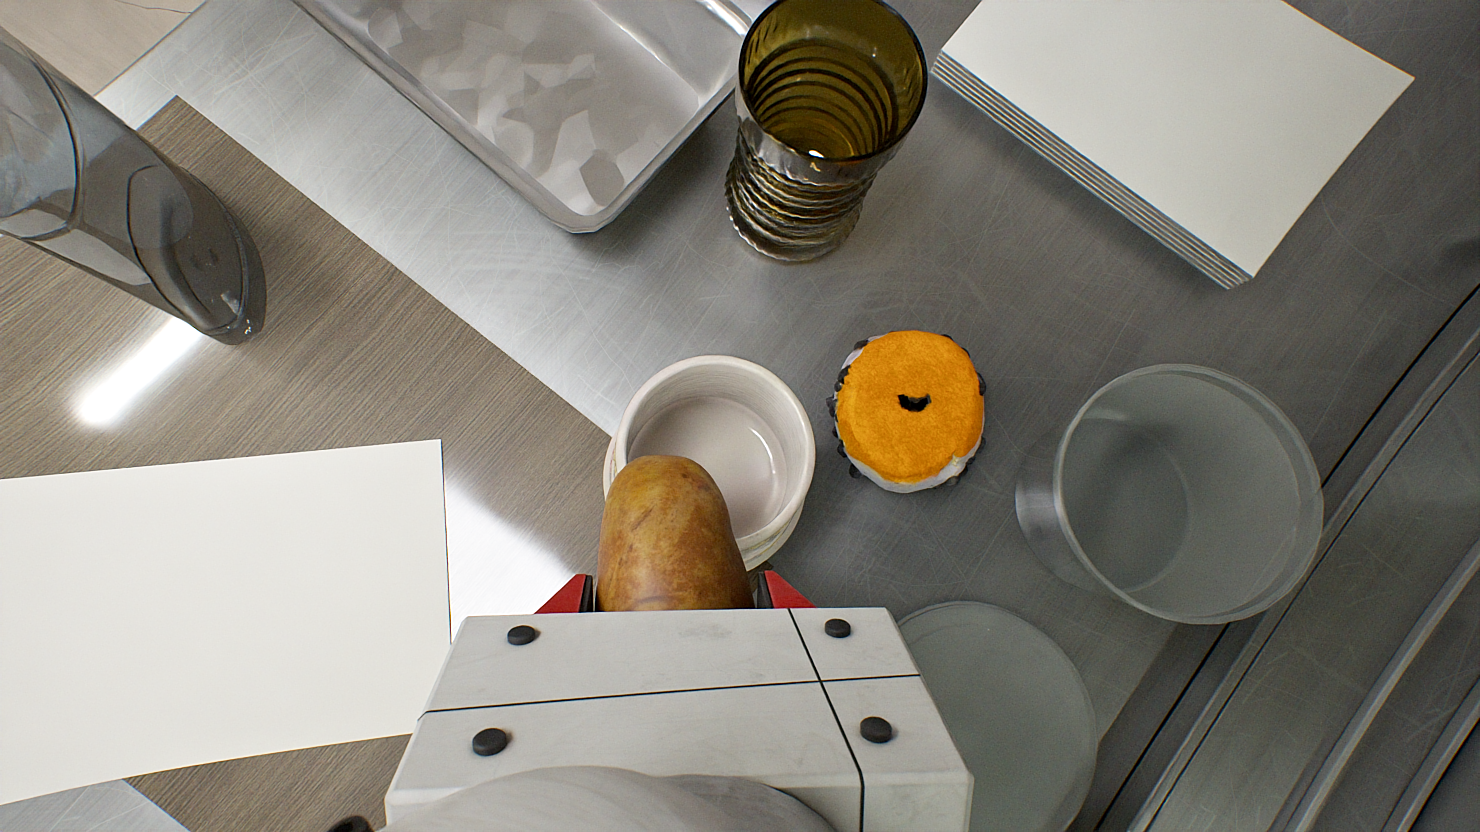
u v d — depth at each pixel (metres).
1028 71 0.473
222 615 0.411
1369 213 0.493
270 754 0.403
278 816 0.399
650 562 0.257
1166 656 0.442
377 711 0.408
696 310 0.458
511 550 0.426
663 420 0.435
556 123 0.471
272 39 0.468
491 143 0.465
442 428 0.435
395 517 0.424
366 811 0.402
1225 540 0.455
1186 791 0.408
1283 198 0.469
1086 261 0.478
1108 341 0.470
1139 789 0.416
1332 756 0.413
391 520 0.424
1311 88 0.481
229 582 0.414
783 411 0.367
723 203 0.470
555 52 0.478
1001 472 0.453
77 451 0.421
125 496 0.418
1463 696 0.425
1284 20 0.487
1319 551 0.433
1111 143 0.468
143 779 0.399
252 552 0.417
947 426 0.420
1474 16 0.515
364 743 0.406
